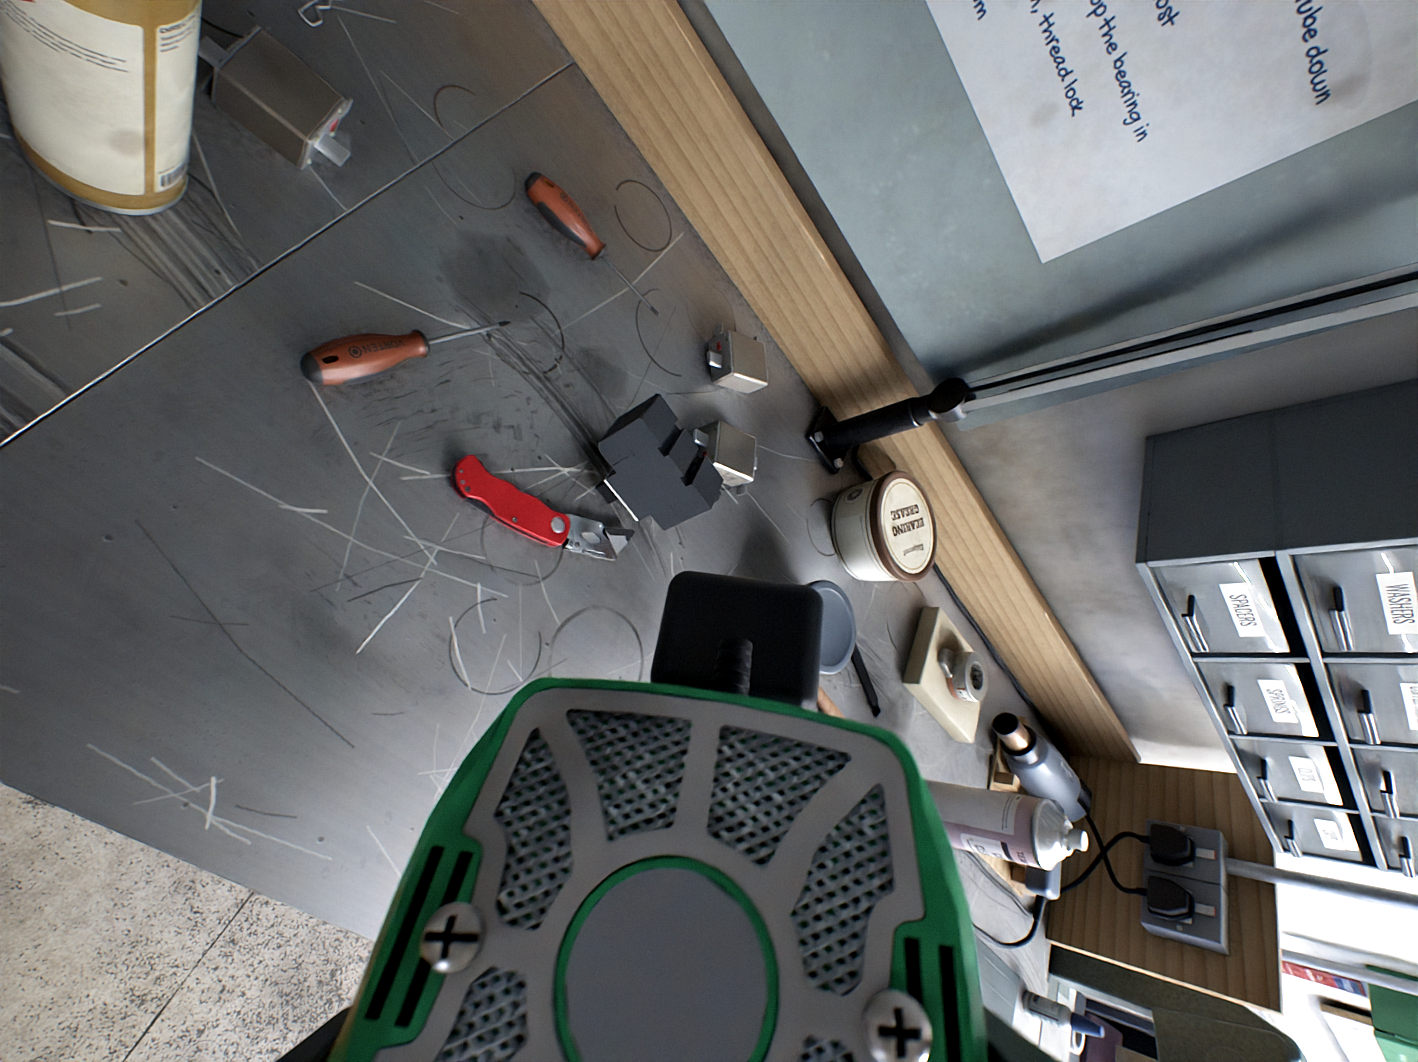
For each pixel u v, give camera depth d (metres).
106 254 0.319
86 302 0.312
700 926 0.082
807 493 0.683
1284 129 0.384
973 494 0.729
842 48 0.450
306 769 0.348
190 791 0.314
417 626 0.396
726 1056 0.075
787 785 0.092
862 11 0.429
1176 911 0.804
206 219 0.350
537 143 0.505
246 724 0.333
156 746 0.308
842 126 0.488
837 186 0.524
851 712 0.684
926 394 0.685
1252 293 0.456
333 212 0.395
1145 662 0.865
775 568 0.632
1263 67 0.369
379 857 0.366
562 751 0.094
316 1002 1.063
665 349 0.570
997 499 0.756
